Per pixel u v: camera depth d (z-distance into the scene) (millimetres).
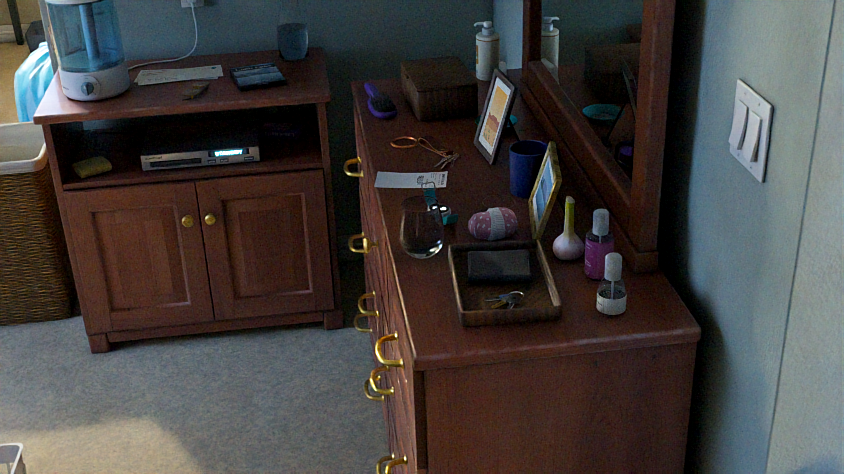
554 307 1729
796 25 1364
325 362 3154
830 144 1353
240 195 3037
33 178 3177
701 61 1694
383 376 2575
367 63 3397
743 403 1652
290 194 3059
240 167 3033
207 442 2840
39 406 3006
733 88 1579
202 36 3285
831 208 1397
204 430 2886
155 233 3056
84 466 2769
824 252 1428
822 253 1428
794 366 1511
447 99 2527
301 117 3364
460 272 1882
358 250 2789
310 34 3329
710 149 1690
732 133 1561
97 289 3111
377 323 2623
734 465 1713
